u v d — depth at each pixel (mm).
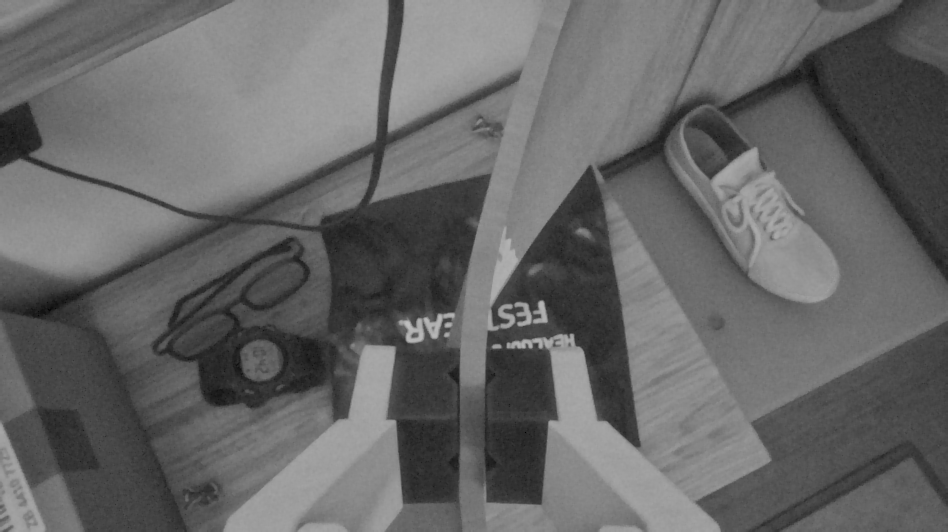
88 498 439
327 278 566
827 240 853
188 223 579
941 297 827
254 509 82
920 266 837
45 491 424
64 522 419
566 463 93
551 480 99
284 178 585
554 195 240
